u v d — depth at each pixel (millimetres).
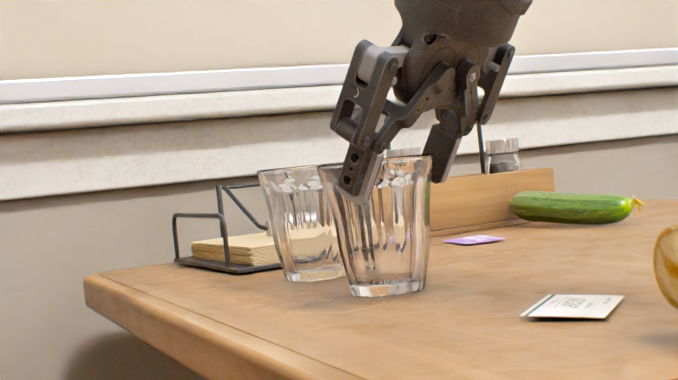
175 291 738
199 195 1089
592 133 1317
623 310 475
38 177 1000
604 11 1302
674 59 1341
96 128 1027
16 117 958
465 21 522
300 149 1129
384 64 514
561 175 1310
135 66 1023
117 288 807
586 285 567
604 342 405
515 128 1262
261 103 1071
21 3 974
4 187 985
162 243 1069
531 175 1059
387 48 531
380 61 515
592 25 1293
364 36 1143
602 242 790
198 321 579
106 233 1042
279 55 1095
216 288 732
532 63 1236
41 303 1011
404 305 558
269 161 1111
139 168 1046
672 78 1335
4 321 995
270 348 469
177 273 877
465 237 923
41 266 1012
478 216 1025
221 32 1066
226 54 1068
